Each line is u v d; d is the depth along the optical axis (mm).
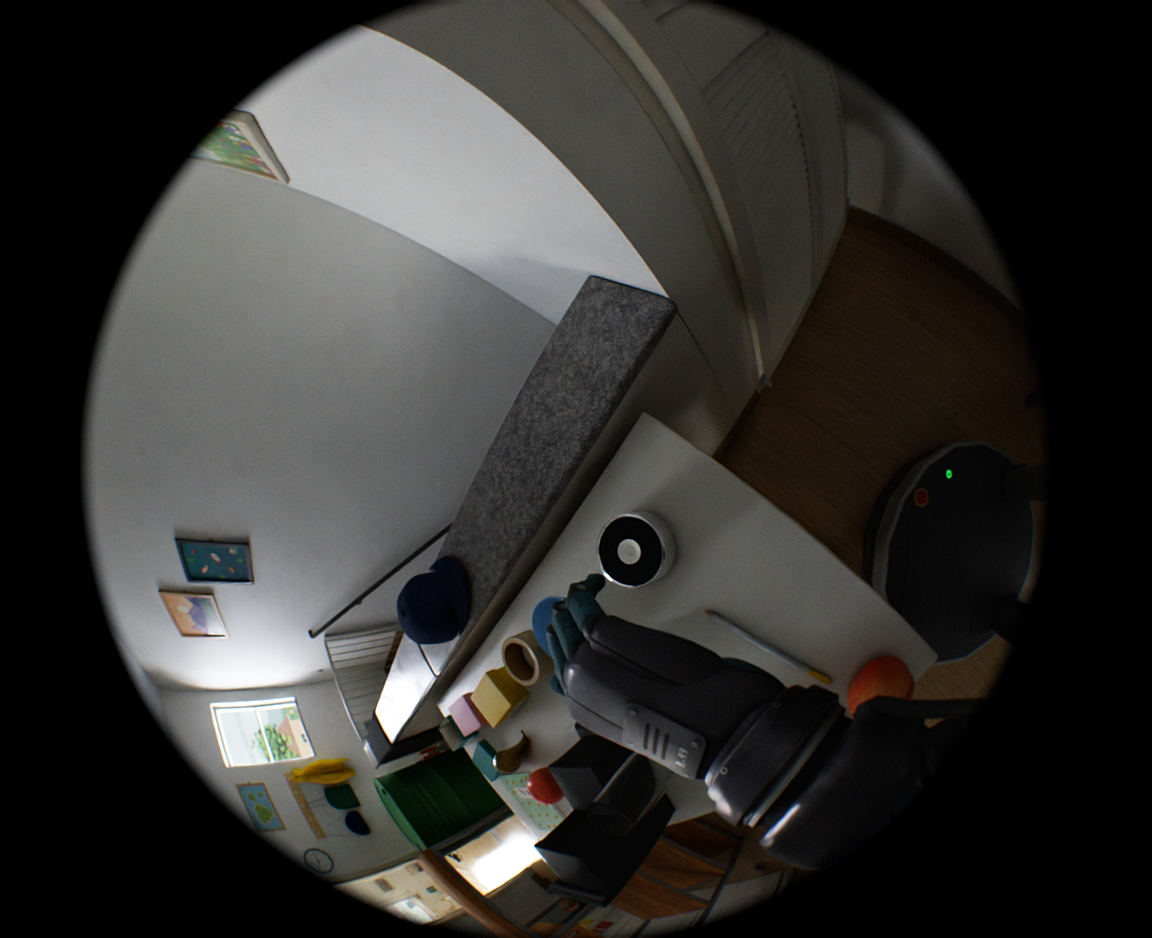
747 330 582
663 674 105
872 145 290
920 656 156
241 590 1079
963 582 308
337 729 1680
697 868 451
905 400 614
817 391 821
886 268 612
